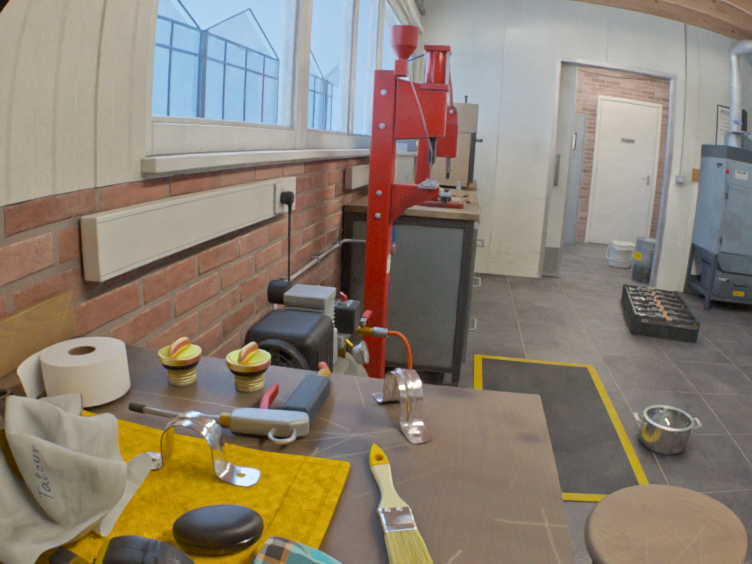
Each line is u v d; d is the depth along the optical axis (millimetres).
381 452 483
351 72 2497
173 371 596
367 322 2241
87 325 779
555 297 4521
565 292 4705
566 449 2152
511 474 469
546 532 389
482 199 5078
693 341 3520
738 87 3877
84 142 721
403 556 349
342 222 2483
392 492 424
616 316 4065
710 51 4284
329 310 1215
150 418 523
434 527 396
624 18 4378
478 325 3703
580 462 2053
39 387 533
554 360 3133
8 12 445
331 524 393
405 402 538
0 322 555
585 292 4745
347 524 394
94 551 318
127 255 814
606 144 7137
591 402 2586
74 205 719
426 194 2082
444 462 486
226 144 1277
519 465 484
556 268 5239
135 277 912
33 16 519
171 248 952
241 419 502
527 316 3958
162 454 423
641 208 7288
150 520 365
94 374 516
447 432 540
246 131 1385
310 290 1214
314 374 661
